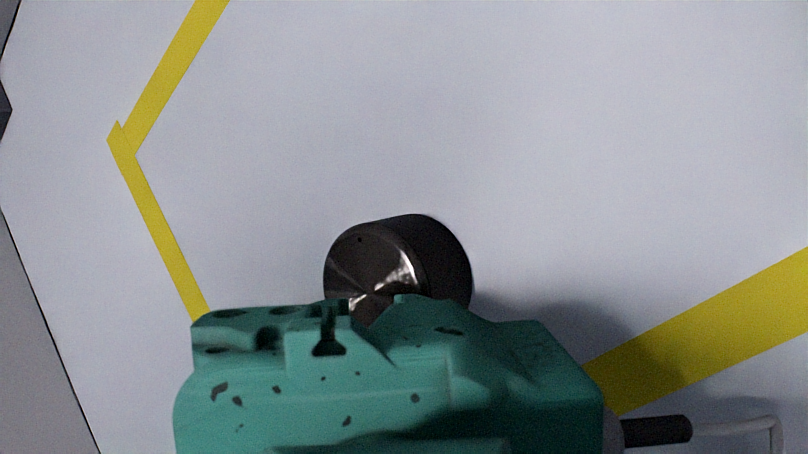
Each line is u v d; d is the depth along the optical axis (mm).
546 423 92
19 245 447
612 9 170
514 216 198
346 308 179
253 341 98
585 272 186
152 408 358
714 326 165
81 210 378
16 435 386
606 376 186
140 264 343
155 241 330
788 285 153
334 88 237
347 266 207
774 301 155
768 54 149
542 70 185
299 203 258
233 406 87
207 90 285
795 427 156
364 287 203
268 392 87
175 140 306
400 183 224
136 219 339
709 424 118
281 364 88
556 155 186
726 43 154
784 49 147
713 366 167
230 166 282
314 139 247
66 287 407
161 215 323
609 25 171
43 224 416
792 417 156
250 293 286
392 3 215
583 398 92
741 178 156
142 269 343
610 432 114
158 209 324
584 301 187
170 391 343
